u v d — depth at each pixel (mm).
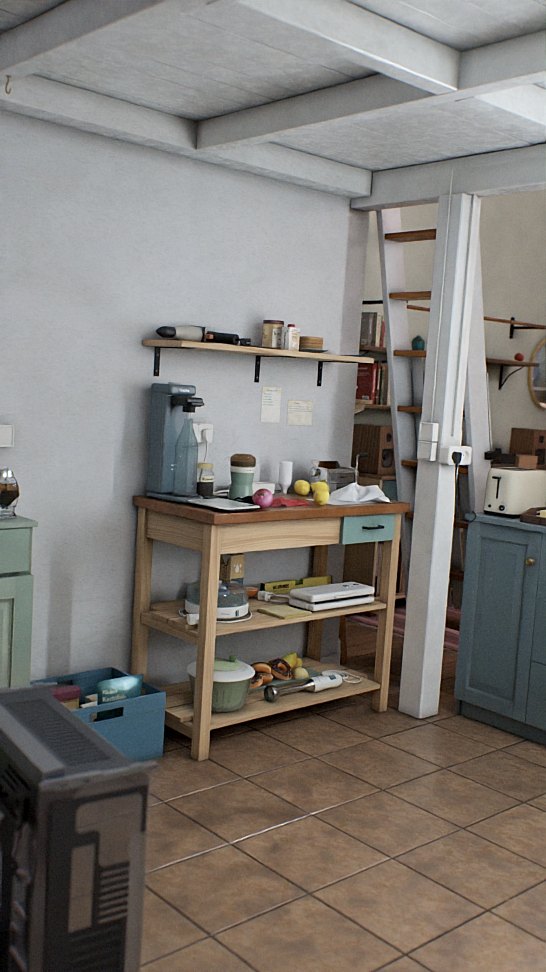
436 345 3834
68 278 3335
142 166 3477
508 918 2496
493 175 3639
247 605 3573
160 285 3589
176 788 3146
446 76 2574
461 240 3749
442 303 3807
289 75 2896
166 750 3458
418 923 2445
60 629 3485
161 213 3554
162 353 3632
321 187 3987
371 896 2558
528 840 2939
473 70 2574
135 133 3305
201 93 3125
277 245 3943
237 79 2965
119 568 3622
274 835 2864
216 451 3863
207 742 3394
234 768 3335
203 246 3698
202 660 3345
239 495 3628
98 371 3459
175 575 3802
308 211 4033
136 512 3642
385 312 4371
